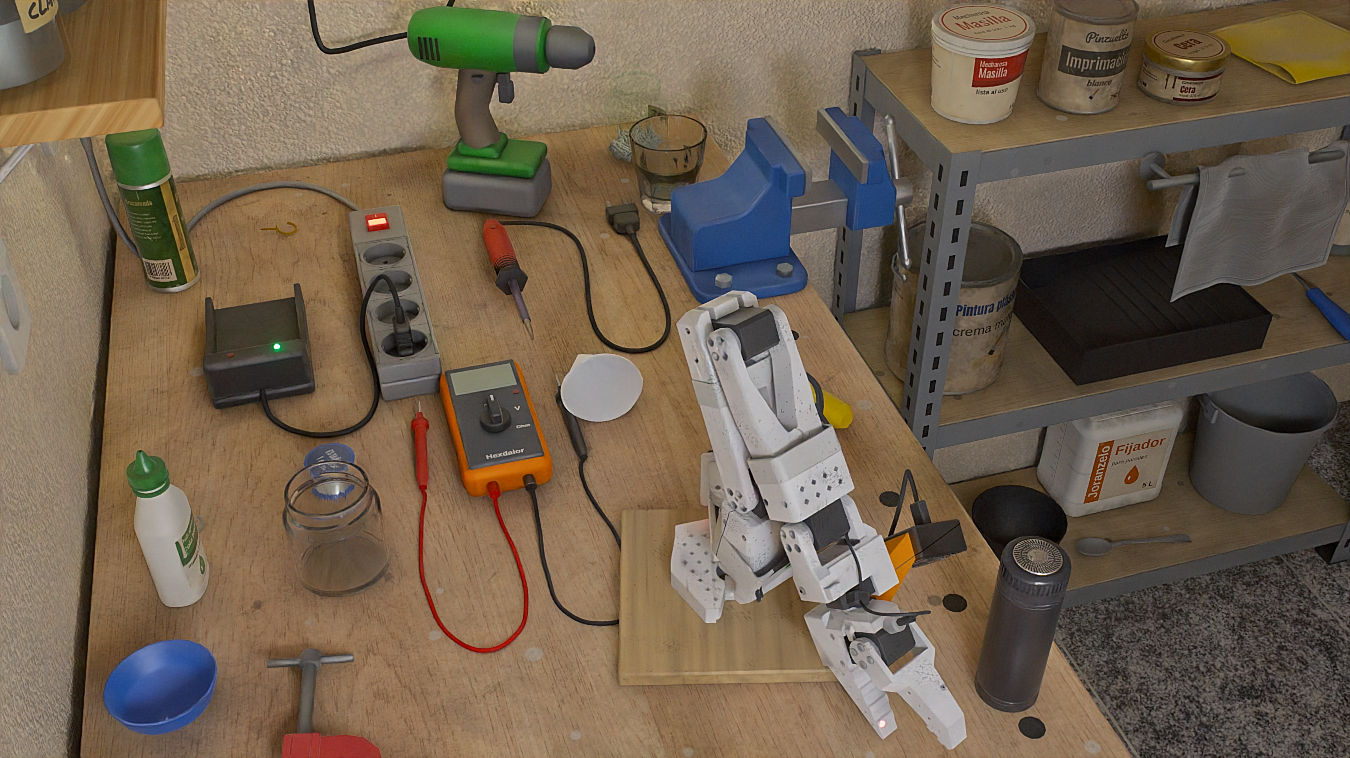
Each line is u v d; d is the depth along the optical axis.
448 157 1.405
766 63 1.666
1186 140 1.558
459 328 1.268
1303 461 2.120
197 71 1.459
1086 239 2.016
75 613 1.002
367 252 1.307
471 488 1.067
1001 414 1.754
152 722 0.896
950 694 0.838
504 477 1.068
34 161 1.151
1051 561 0.841
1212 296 1.890
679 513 1.047
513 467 1.068
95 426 1.195
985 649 0.896
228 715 0.907
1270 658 2.072
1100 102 1.541
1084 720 0.906
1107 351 1.775
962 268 1.571
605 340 1.246
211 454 1.122
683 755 0.883
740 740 0.892
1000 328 1.739
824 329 1.268
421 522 1.053
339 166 1.520
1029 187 1.919
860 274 1.924
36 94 0.686
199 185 1.484
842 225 1.361
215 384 1.150
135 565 1.019
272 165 1.552
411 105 1.558
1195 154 1.977
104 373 1.280
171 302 1.301
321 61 1.494
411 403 1.177
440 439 1.138
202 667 0.920
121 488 1.088
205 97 1.479
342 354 1.235
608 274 1.343
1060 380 1.809
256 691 0.924
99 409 1.226
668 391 1.192
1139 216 2.020
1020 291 1.902
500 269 1.266
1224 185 1.543
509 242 1.312
